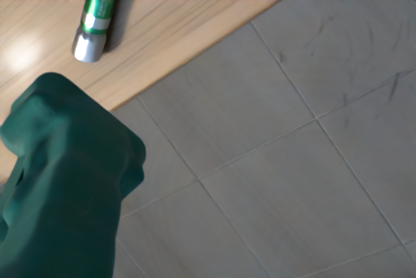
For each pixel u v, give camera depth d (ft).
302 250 4.294
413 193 3.796
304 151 3.931
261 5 0.823
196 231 4.565
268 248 4.394
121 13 0.905
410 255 4.009
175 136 4.240
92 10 0.871
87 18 0.880
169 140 4.279
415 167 3.713
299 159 3.971
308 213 4.136
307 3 3.493
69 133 0.382
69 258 0.284
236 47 3.772
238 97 3.924
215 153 4.185
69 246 0.290
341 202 4.005
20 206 0.338
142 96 4.186
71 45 0.963
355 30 3.466
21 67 1.019
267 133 3.968
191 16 0.867
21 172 0.384
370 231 4.027
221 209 4.394
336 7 3.446
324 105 3.738
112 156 0.391
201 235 4.565
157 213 4.623
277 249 4.369
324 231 4.156
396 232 3.965
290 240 4.292
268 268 4.478
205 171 4.285
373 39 3.453
